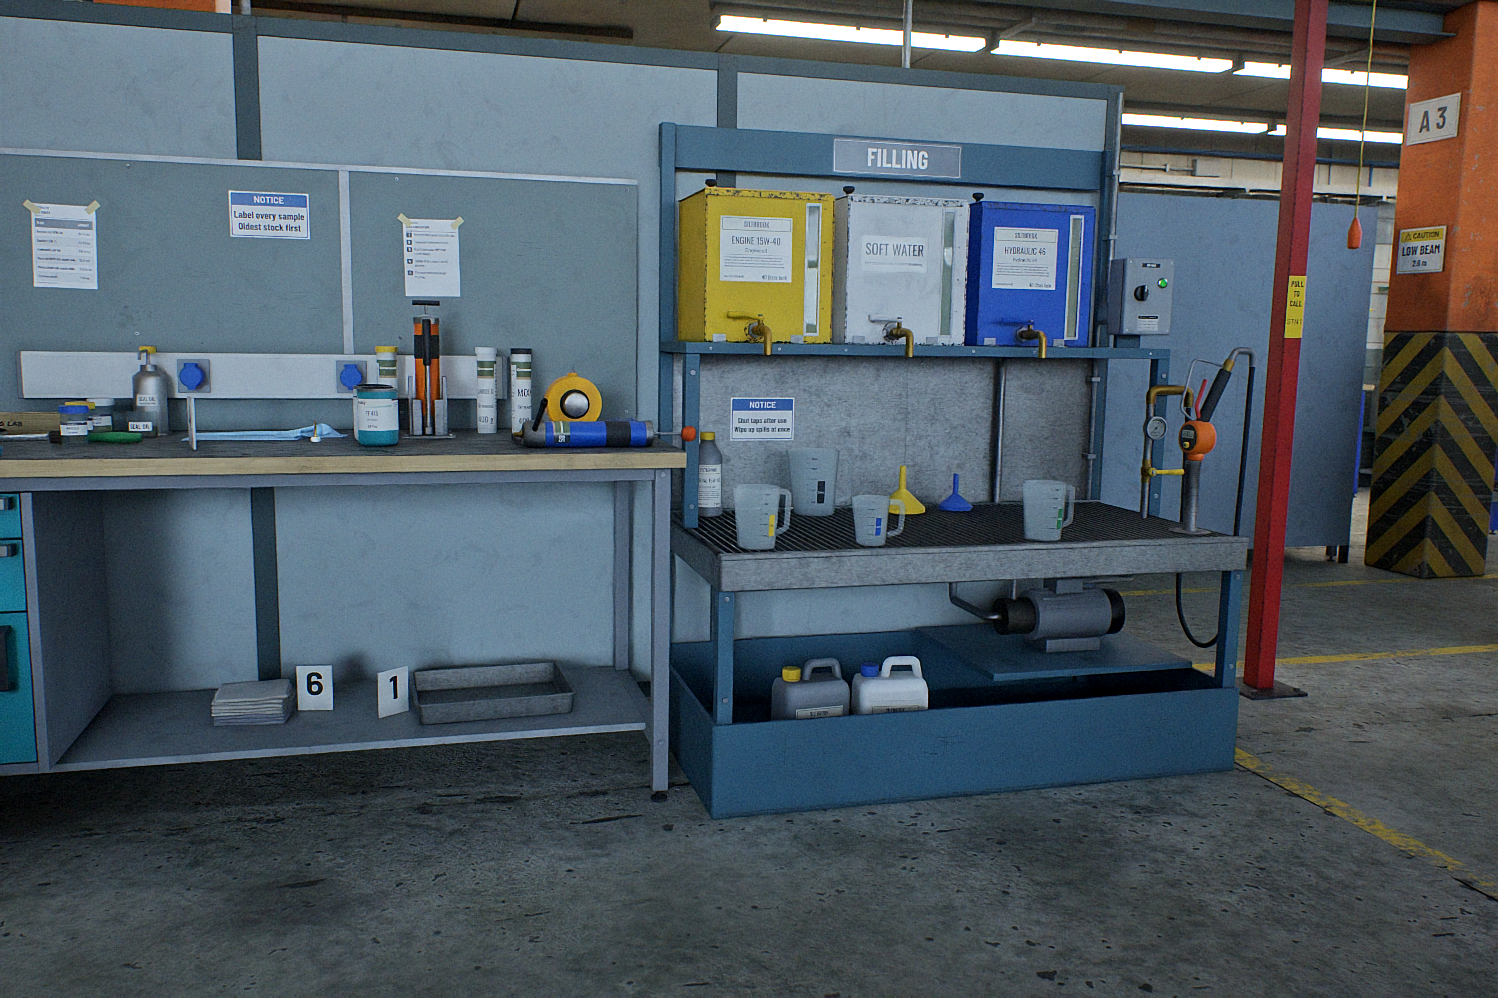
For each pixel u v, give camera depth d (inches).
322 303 126.91
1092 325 153.09
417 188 127.84
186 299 123.39
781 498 142.10
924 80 142.60
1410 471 238.32
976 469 148.33
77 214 119.68
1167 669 139.40
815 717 115.31
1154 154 351.61
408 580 134.78
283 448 108.74
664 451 111.59
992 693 151.02
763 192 123.52
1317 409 245.14
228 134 123.74
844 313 128.18
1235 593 126.22
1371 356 381.65
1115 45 247.72
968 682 152.93
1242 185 346.66
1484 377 233.14
